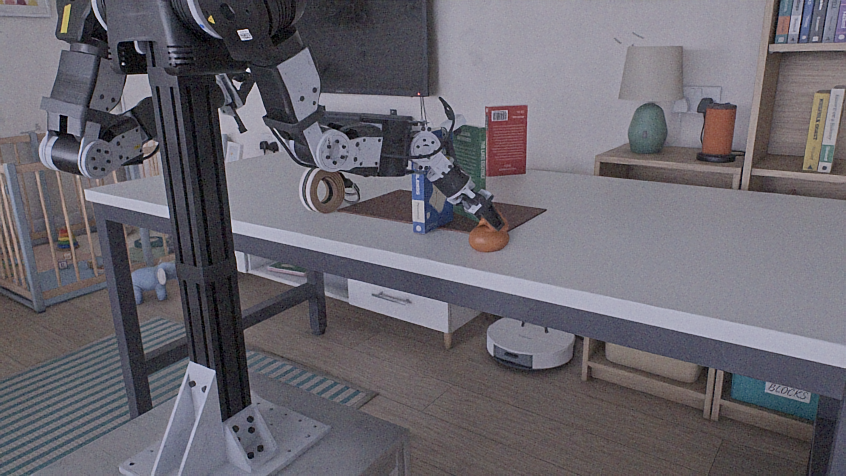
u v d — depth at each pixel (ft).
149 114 3.218
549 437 5.911
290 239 4.092
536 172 5.849
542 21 7.274
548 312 3.170
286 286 9.803
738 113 6.300
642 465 5.502
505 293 3.288
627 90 6.085
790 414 5.786
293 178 5.765
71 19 2.802
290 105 2.572
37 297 8.900
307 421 3.512
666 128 6.200
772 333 2.564
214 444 3.100
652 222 4.140
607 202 4.686
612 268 3.300
